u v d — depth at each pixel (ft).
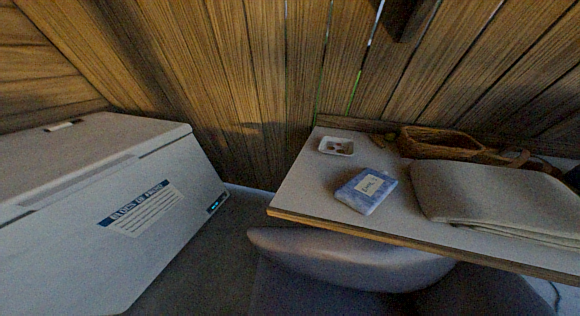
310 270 1.492
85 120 2.433
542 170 1.461
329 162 1.570
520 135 1.785
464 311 1.237
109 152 1.779
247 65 1.905
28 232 1.348
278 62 1.798
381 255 1.404
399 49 1.470
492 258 0.885
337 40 1.527
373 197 1.099
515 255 0.905
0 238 1.231
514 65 1.374
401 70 1.587
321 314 1.495
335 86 1.853
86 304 1.888
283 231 1.474
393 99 1.810
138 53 2.131
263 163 3.394
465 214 0.952
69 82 2.559
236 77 2.054
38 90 2.322
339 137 1.897
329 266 1.424
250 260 3.112
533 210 0.973
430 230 1.011
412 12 1.257
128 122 2.434
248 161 3.473
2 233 1.233
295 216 1.059
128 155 1.827
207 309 2.517
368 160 1.625
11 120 2.194
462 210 0.974
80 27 2.037
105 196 1.771
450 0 1.189
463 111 1.735
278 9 1.455
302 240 1.438
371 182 1.220
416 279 1.404
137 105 2.943
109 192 1.795
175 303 2.560
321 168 1.487
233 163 3.685
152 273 2.648
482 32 1.276
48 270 1.519
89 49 2.257
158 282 2.773
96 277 1.907
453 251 0.909
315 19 1.449
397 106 1.858
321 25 1.471
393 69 1.597
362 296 1.654
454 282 1.374
